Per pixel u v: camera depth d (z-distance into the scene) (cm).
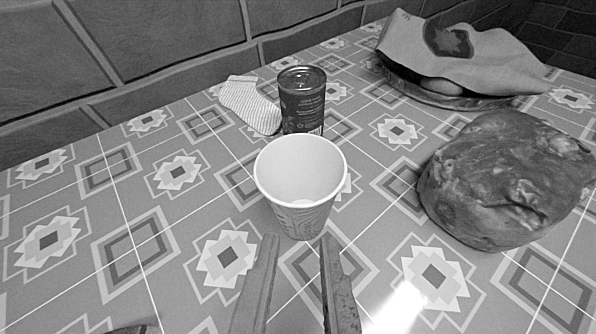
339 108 41.1
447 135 35.9
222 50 49.1
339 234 26.1
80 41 34.6
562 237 25.2
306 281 23.0
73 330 20.9
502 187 19.5
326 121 38.9
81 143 37.0
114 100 41.9
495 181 19.9
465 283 22.5
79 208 29.2
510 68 34.7
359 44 57.8
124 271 24.1
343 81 46.8
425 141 35.2
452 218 23.7
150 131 38.4
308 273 23.5
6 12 28.8
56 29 32.3
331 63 51.8
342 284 11.6
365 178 31.0
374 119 38.9
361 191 29.7
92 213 28.7
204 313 21.5
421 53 39.0
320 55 54.5
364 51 55.2
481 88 35.6
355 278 23.1
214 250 25.3
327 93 44.2
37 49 32.3
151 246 25.8
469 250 24.6
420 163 32.4
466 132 24.6
